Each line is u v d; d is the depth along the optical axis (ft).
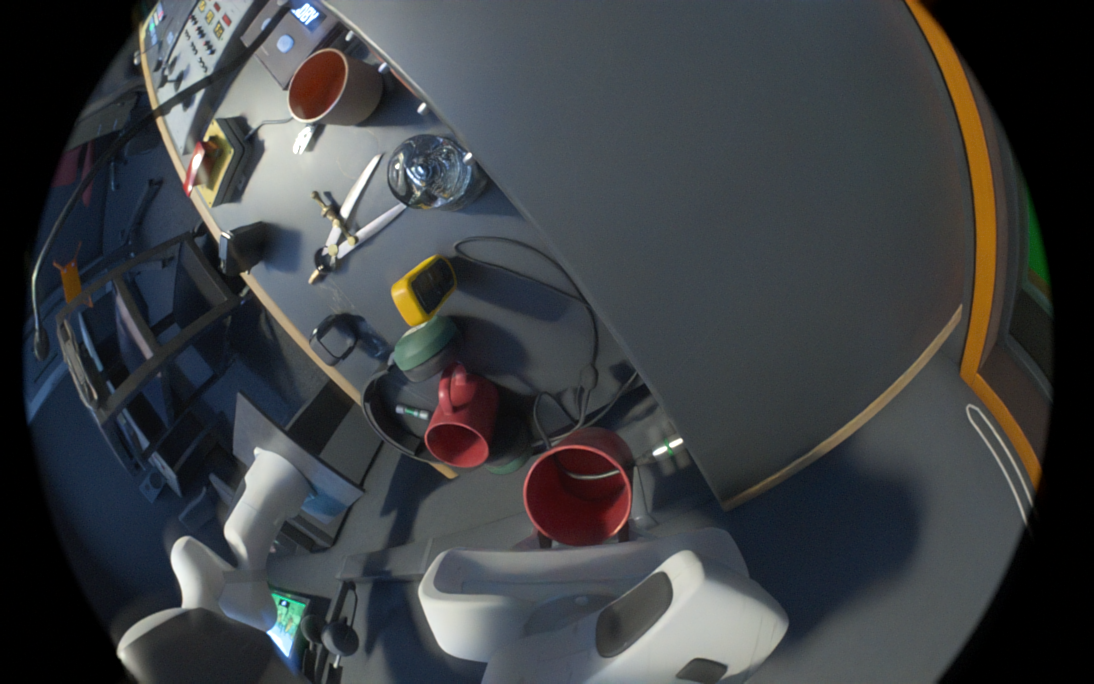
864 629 0.296
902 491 0.489
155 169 2.203
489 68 0.246
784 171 0.274
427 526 2.195
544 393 1.319
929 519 0.331
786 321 0.379
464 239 1.093
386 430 1.526
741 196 0.300
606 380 1.402
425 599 0.429
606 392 1.437
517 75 0.250
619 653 0.204
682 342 0.406
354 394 1.522
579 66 0.242
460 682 0.962
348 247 1.095
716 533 0.546
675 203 0.315
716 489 0.585
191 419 5.772
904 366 0.403
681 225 0.328
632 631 0.220
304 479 1.817
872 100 0.170
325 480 1.797
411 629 1.402
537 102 0.267
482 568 0.560
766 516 0.869
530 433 1.437
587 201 0.322
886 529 0.466
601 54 0.232
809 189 0.278
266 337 4.237
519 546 0.680
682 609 0.207
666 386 0.445
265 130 0.806
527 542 0.698
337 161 0.931
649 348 0.414
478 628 0.404
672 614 0.207
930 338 0.356
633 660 0.192
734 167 0.284
